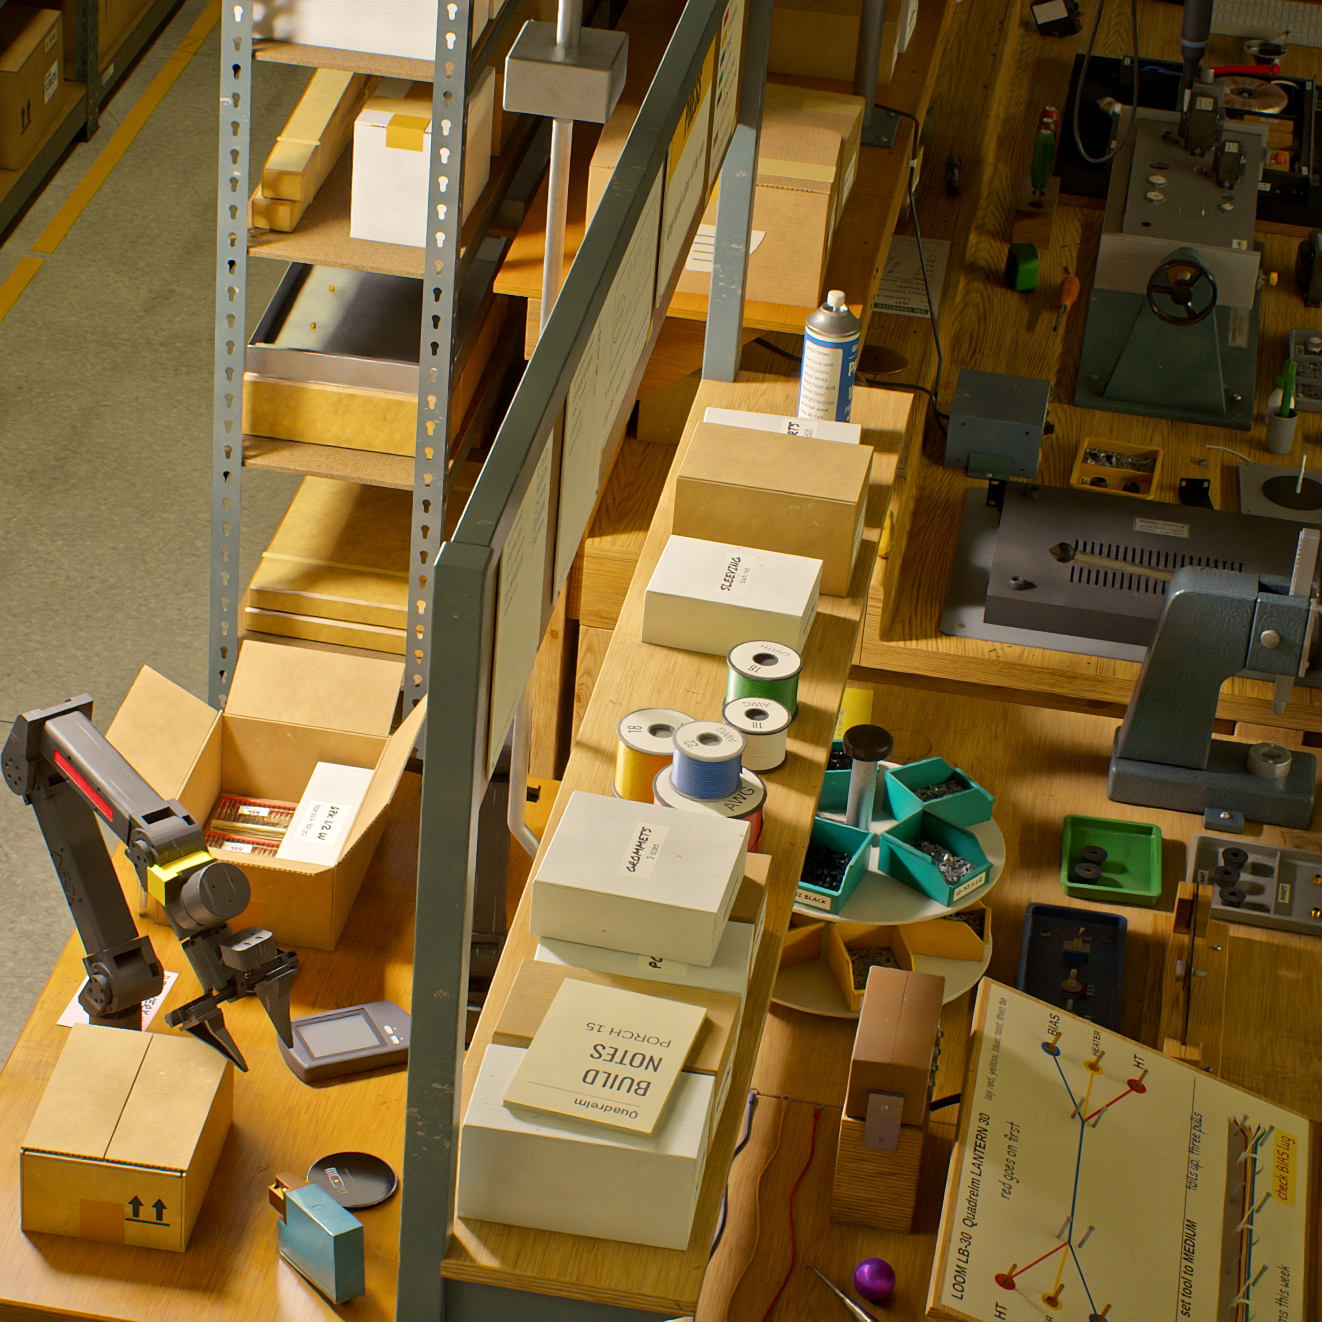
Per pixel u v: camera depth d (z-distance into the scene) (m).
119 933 4.421
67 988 4.595
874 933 4.413
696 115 4.086
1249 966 4.531
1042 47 6.938
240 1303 4.138
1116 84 6.743
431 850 3.101
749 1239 4.041
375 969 4.674
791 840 3.903
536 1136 3.305
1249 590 4.678
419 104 4.988
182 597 6.849
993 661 5.090
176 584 6.886
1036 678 5.092
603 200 3.563
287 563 5.363
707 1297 3.957
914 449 5.400
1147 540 5.300
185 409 7.453
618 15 6.099
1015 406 5.528
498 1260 3.315
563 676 5.234
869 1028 4.015
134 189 8.294
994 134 6.565
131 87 8.761
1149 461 5.582
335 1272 4.109
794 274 4.917
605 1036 3.418
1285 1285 3.967
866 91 5.399
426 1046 3.200
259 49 4.831
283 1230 4.189
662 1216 3.328
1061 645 5.126
